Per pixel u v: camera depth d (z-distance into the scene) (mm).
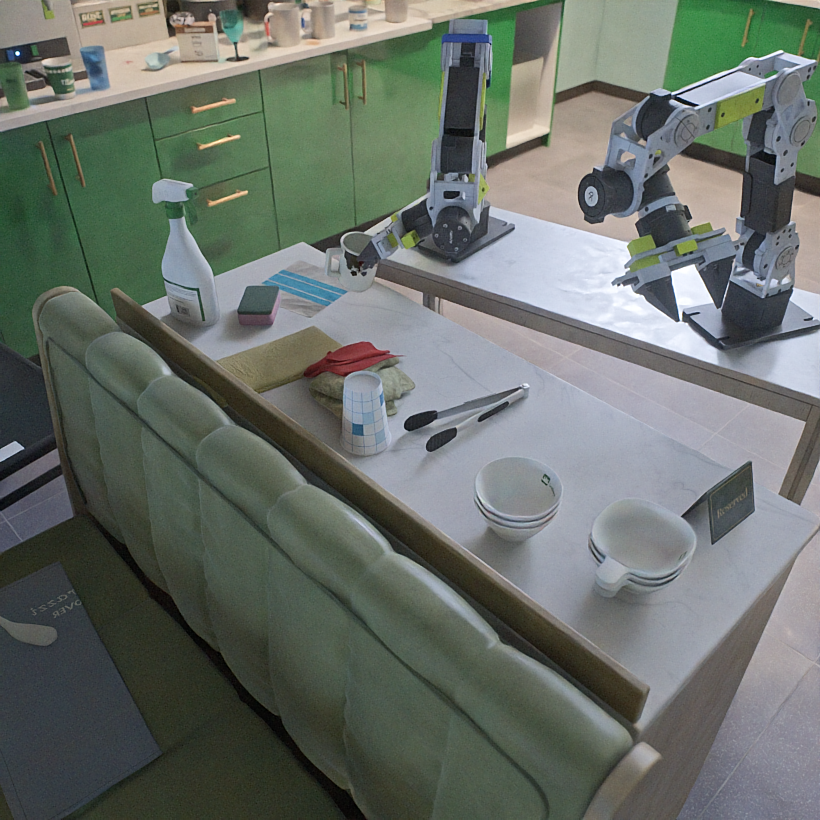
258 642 1188
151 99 2592
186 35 2703
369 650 927
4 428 1625
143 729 1273
